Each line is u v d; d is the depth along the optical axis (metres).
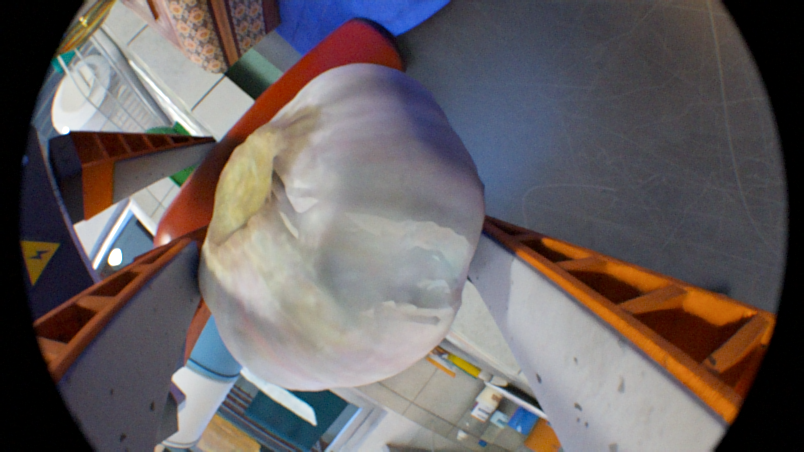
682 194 0.139
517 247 0.051
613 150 0.157
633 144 0.143
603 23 0.104
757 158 0.084
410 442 1.026
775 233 0.093
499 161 0.237
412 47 0.193
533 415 0.897
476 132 0.227
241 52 0.224
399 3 0.160
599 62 0.122
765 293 0.119
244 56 0.448
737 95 0.076
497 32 0.146
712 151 0.106
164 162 0.136
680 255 0.172
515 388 0.712
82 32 0.093
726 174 0.106
